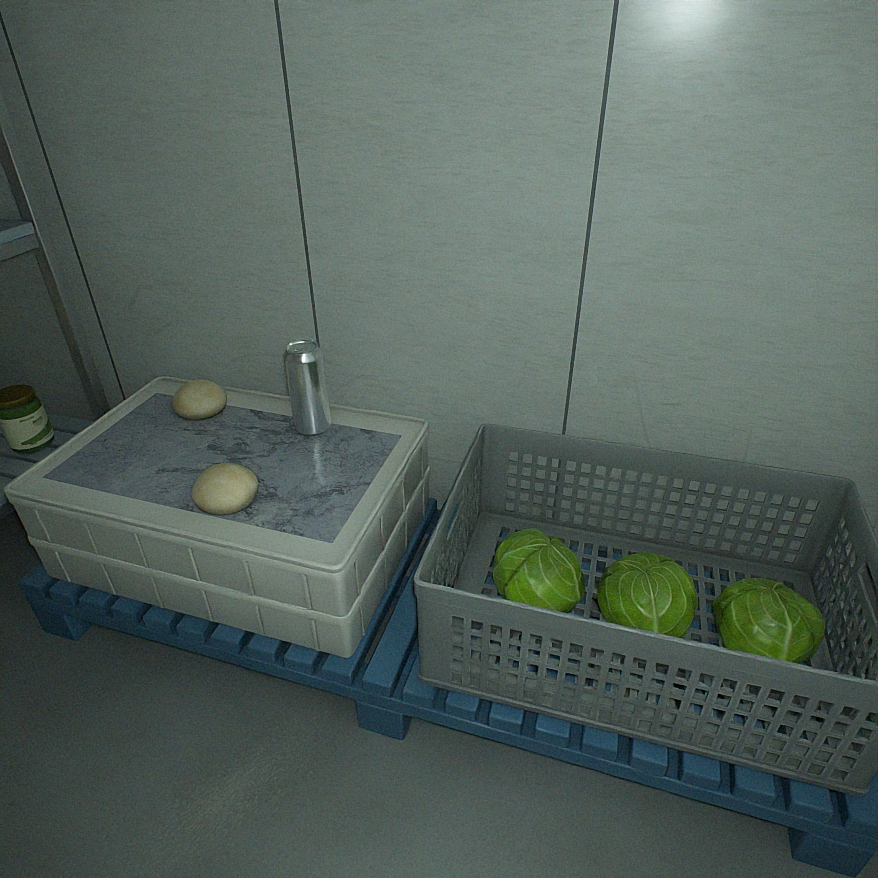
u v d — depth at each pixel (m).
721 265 0.928
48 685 1.111
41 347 1.467
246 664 1.040
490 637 0.848
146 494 1.022
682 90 0.830
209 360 1.331
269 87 0.991
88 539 1.027
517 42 0.857
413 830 0.911
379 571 1.044
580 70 0.852
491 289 1.057
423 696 0.938
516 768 0.983
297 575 0.910
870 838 0.801
